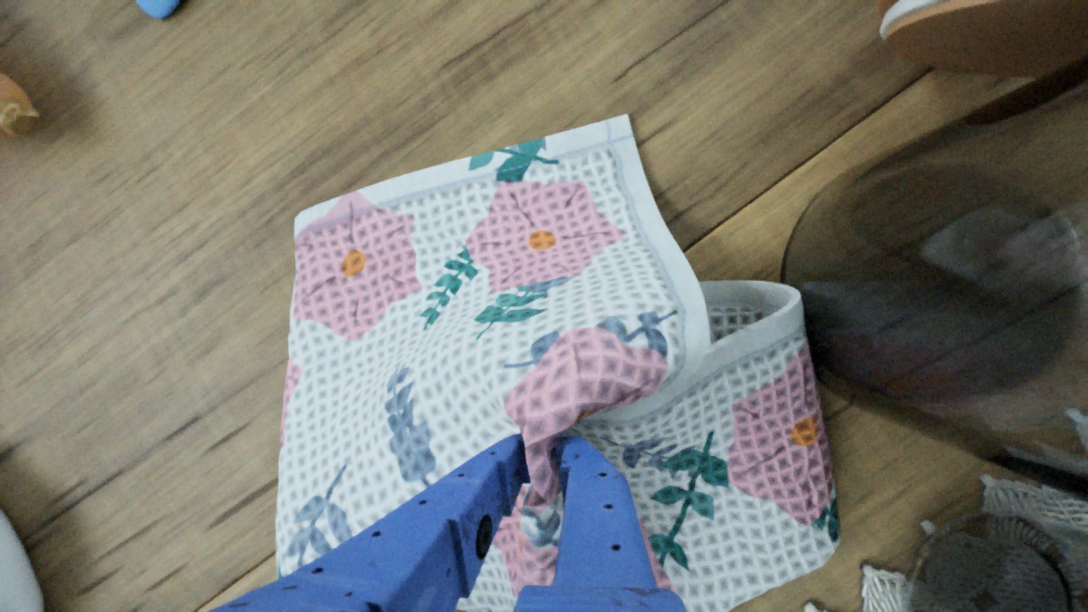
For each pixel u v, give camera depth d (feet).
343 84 0.639
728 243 0.605
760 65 0.604
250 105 0.647
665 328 0.401
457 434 0.424
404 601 0.215
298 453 0.535
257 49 0.647
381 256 0.609
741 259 0.604
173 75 0.654
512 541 0.470
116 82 0.660
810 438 0.529
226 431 0.649
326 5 0.640
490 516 0.304
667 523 0.562
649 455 0.524
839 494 0.596
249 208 0.647
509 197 0.613
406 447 0.452
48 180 0.666
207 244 0.651
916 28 0.449
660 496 0.559
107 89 0.661
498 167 0.615
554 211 0.604
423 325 0.562
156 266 0.656
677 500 0.556
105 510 0.660
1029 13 0.375
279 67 0.645
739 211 0.609
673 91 0.611
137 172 0.658
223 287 0.650
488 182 0.616
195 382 0.652
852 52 0.596
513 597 0.481
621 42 0.615
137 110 0.658
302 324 0.593
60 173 0.665
